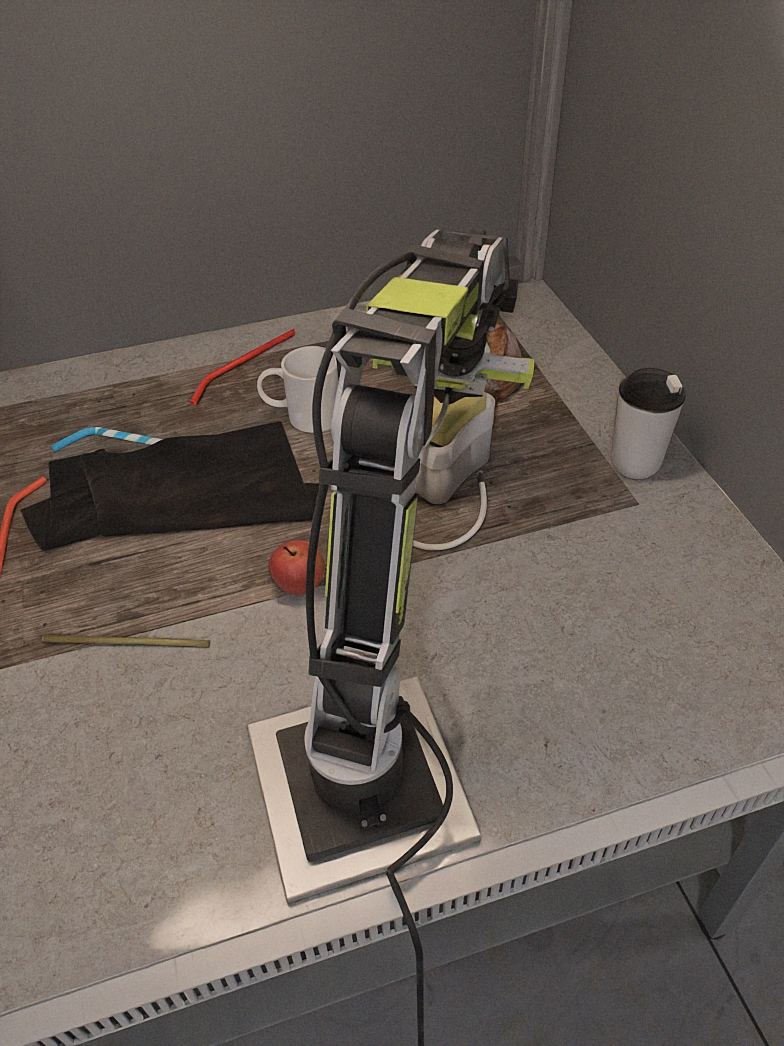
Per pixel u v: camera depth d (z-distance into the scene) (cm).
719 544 112.7
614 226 130.5
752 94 95.7
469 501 119.1
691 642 102.1
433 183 143.9
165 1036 117.1
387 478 69.0
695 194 109.7
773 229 97.6
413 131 136.8
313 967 122.7
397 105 133.2
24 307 137.0
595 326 143.9
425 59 129.8
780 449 105.5
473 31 129.2
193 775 91.8
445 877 83.9
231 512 118.2
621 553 112.1
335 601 77.3
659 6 107.7
